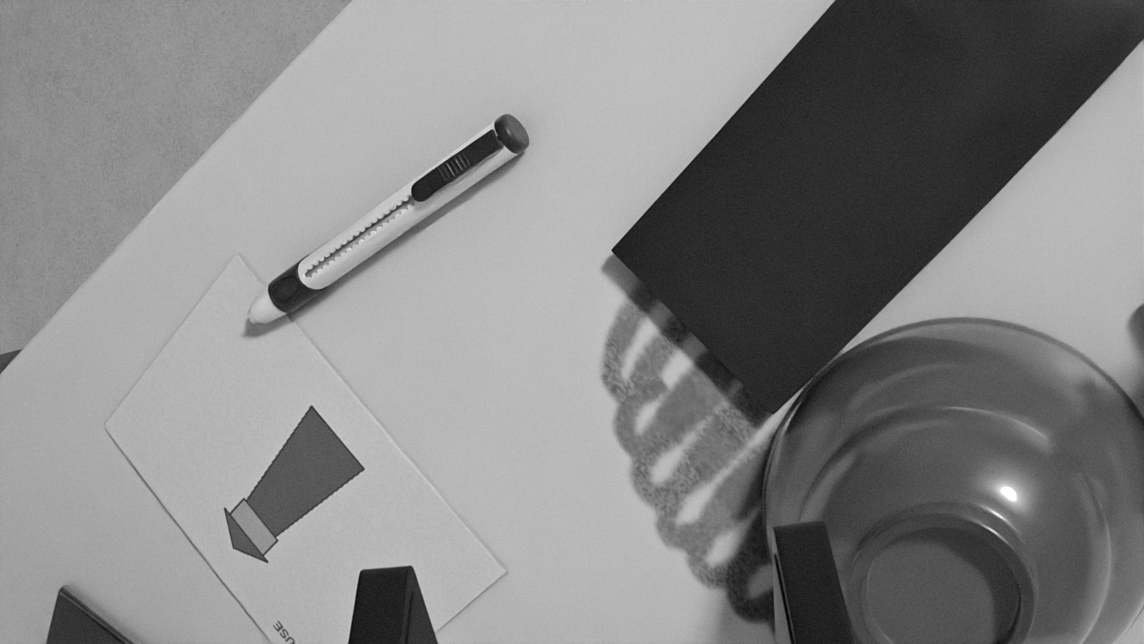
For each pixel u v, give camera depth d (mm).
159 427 465
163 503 469
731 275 352
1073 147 311
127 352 471
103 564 492
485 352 399
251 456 446
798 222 341
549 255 385
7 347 1263
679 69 360
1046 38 305
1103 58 299
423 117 401
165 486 468
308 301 429
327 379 426
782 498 335
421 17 397
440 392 409
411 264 408
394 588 92
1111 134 306
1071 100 304
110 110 1159
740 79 352
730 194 350
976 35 314
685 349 368
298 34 1051
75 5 1167
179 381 458
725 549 369
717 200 351
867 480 298
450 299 403
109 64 1154
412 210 392
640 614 384
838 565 299
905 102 324
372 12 405
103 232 1179
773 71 340
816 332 342
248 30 1075
